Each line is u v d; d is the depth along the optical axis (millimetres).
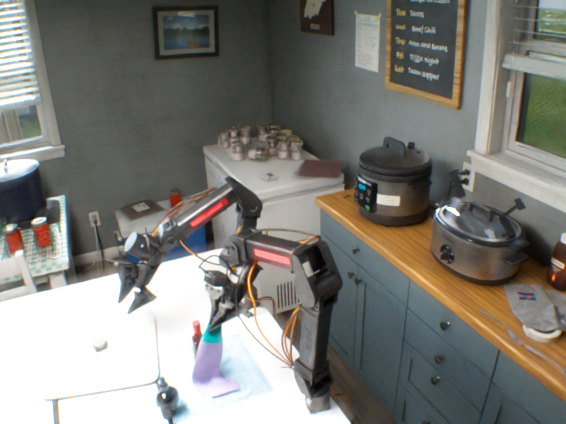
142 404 1193
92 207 3448
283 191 2582
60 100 3067
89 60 3047
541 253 1657
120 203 3528
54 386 1219
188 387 1246
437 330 1628
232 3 3287
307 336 1059
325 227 2293
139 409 1177
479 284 1560
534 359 1221
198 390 1230
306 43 2979
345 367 2504
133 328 1439
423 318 1694
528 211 1678
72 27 2919
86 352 1336
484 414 1465
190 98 3440
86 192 3386
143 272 1343
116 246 3641
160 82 3305
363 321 2144
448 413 1667
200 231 3387
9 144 3100
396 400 1997
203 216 1358
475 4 1673
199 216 1353
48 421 1134
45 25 2843
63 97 3068
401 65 2154
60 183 3281
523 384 1279
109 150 3341
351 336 2283
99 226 3526
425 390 1784
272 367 1307
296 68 3191
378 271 1923
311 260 1004
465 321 1441
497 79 1677
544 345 1266
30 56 2906
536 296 1471
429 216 2034
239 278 1157
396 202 1895
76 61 3014
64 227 2466
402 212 1913
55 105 3066
